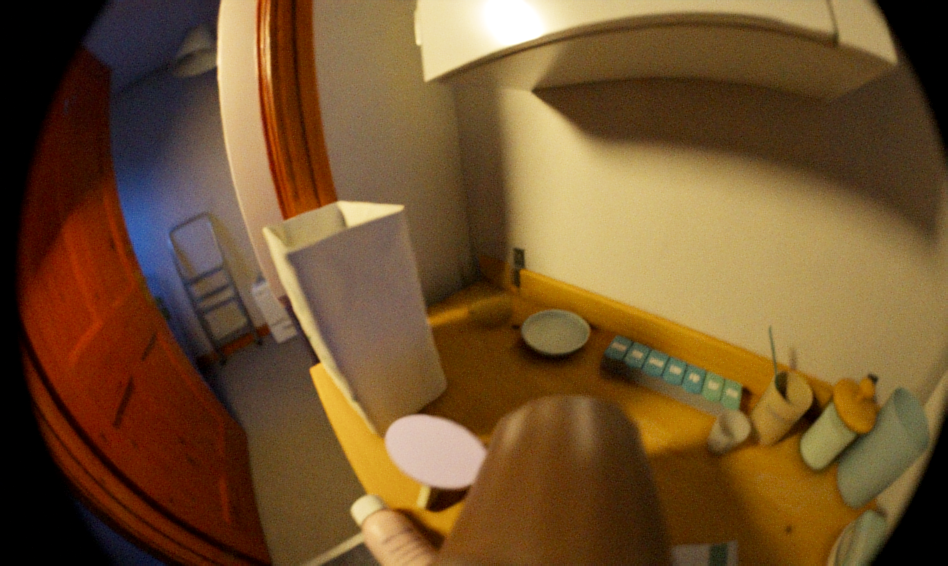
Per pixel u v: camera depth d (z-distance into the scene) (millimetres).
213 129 1157
